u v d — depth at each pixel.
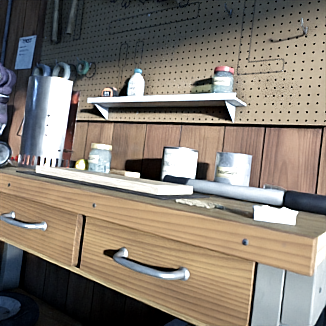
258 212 0.465
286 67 0.987
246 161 0.882
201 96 1.040
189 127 1.197
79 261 0.681
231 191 0.767
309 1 0.966
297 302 0.412
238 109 1.064
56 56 1.661
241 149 1.073
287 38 0.994
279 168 0.998
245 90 1.056
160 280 0.531
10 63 1.964
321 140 0.947
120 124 1.398
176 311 0.509
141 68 1.323
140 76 1.248
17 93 1.889
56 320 1.396
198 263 0.494
